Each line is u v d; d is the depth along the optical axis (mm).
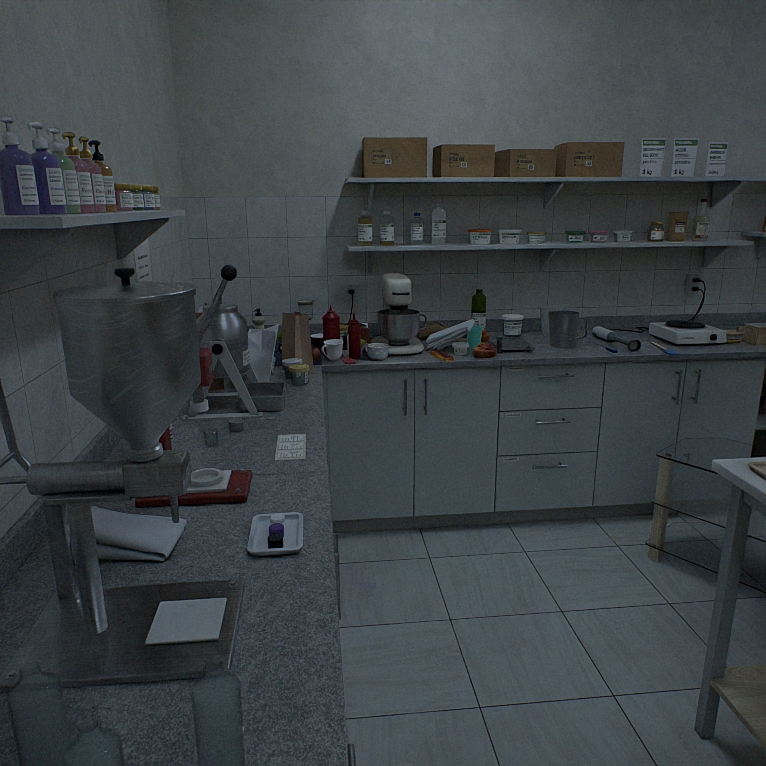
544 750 1883
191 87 3023
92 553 1004
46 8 1547
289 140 3131
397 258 3335
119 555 1265
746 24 3205
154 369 865
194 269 3244
